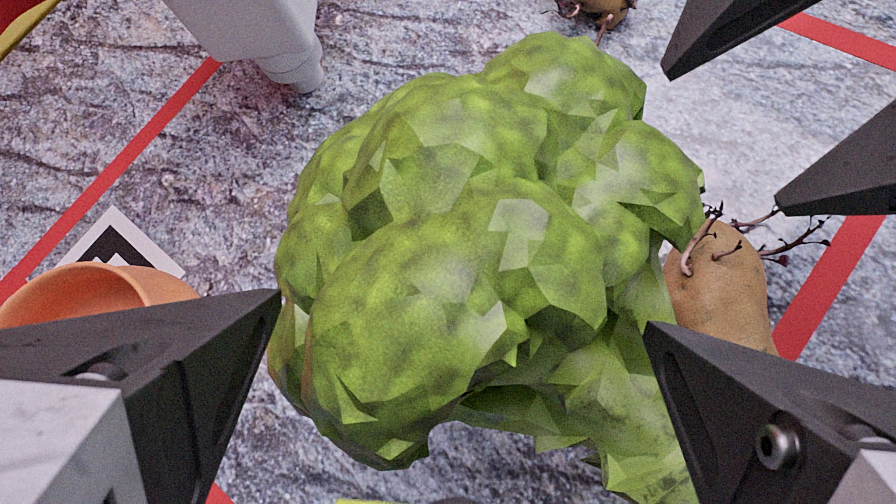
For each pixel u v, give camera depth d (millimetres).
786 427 78
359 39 434
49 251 425
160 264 401
